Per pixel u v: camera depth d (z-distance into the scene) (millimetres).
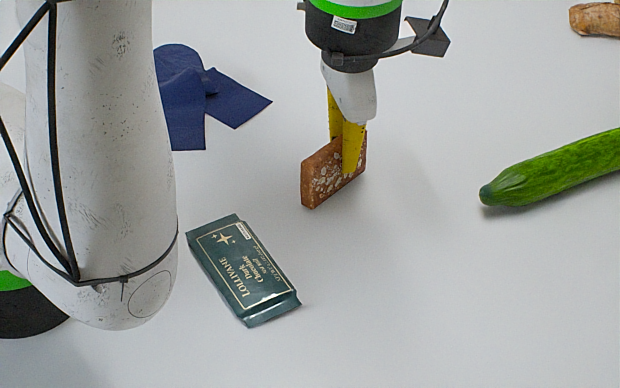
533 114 1371
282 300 1131
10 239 906
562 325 1132
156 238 854
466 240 1212
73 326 1106
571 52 1470
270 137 1318
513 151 1319
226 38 1455
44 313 1085
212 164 1281
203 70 1394
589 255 1204
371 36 1058
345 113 1133
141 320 910
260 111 1351
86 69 721
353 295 1150
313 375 1076
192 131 1317
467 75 1420
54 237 830
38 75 737
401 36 1121
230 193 1248
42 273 884
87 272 848
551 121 1363
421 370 1085
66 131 758
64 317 1106
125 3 696
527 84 1414
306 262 1180
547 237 1221
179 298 1138
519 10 1534
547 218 1242
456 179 1280
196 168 1275
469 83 1409
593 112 1381
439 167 1293
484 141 1330
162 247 869
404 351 1101
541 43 1480
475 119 1358
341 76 1118
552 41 1485
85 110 745
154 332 1105
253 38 1457
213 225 1204
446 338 1115
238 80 1393
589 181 1289
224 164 1282
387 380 1075
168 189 841
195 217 1220
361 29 1049
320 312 1132
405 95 1385
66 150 768
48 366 1070
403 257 1190
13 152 800
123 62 730
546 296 1159
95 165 776
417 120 1352
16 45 675
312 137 1321
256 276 1146
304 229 1213
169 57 1418
